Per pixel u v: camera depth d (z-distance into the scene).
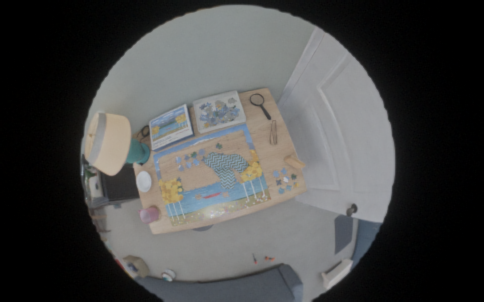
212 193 0.677
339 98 0.467
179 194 0.672
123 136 0.389
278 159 0.707
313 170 0.927
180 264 1.270
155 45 0.246
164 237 1.316
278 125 0.730
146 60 0.294
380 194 0.292
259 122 0.730
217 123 0.712
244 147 0.711
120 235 1.264
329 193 0.759
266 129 0.726
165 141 0.663
